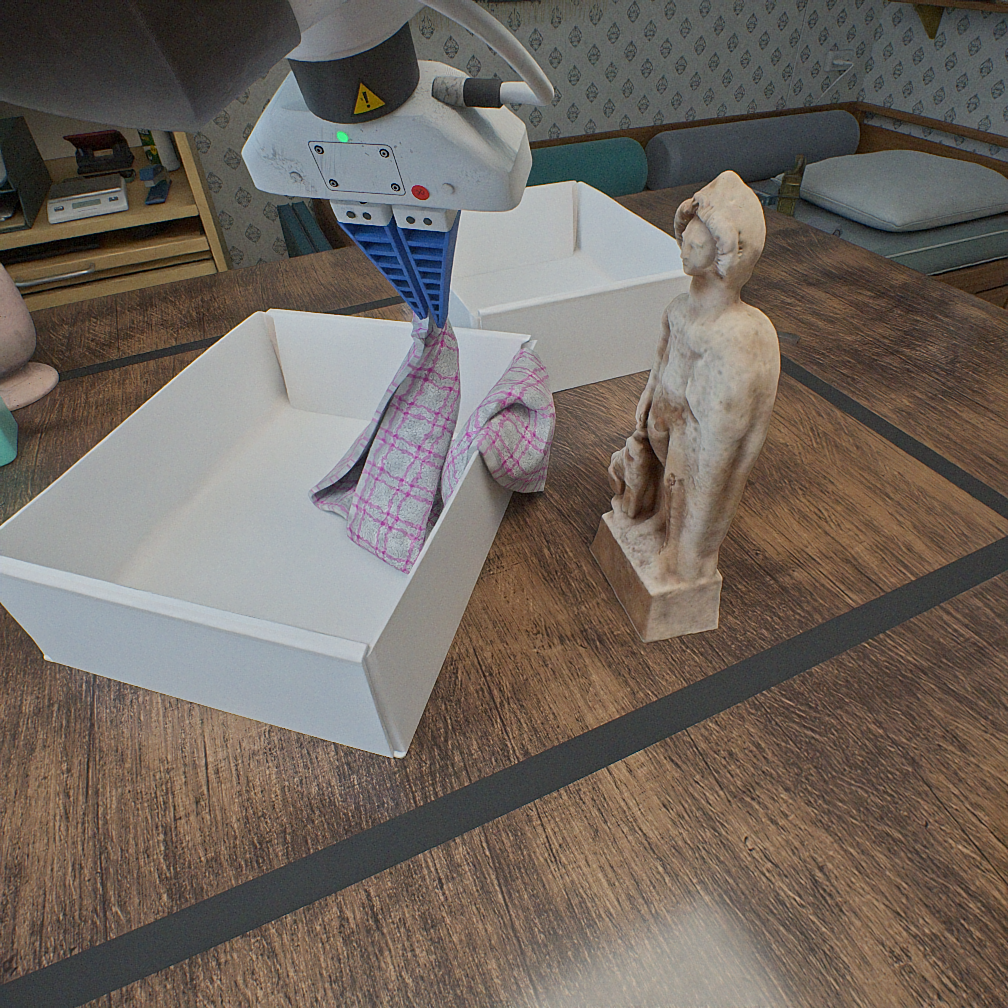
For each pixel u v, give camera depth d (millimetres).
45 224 1151
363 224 339
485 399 444
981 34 1908
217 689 379
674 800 351
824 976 288
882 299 799
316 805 355
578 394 656
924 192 1738
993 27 1872
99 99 104
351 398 617
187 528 521
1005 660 408
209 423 555
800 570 471
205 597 466
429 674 396
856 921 304
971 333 729
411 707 372
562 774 364
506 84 252
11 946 305
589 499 537
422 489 460
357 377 602
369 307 822
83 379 714
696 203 284
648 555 422
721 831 338
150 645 364
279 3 105
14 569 356
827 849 329
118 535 475
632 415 625
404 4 211
